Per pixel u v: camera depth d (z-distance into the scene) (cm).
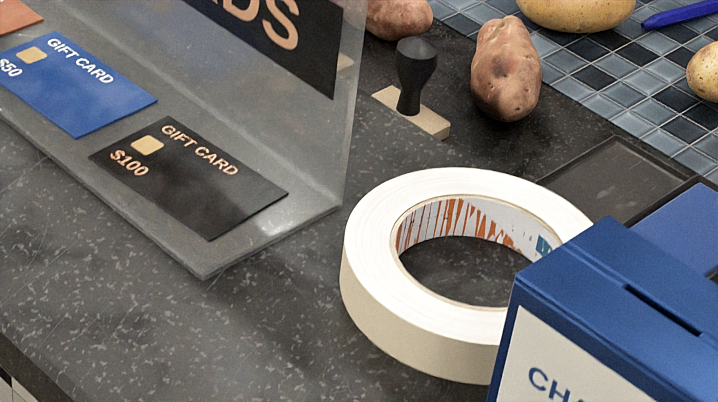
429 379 61.6
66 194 68.8
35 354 60.5
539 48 116.4
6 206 67.6
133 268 65.1
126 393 59.1
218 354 61.4
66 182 69.5
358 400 60.1
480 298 66.0
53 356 60.3
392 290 62.2
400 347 61.8
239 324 63.0
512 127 107.4
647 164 104.9
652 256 52.2
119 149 70.9
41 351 60.4
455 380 61.6
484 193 68.4
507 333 52.1
